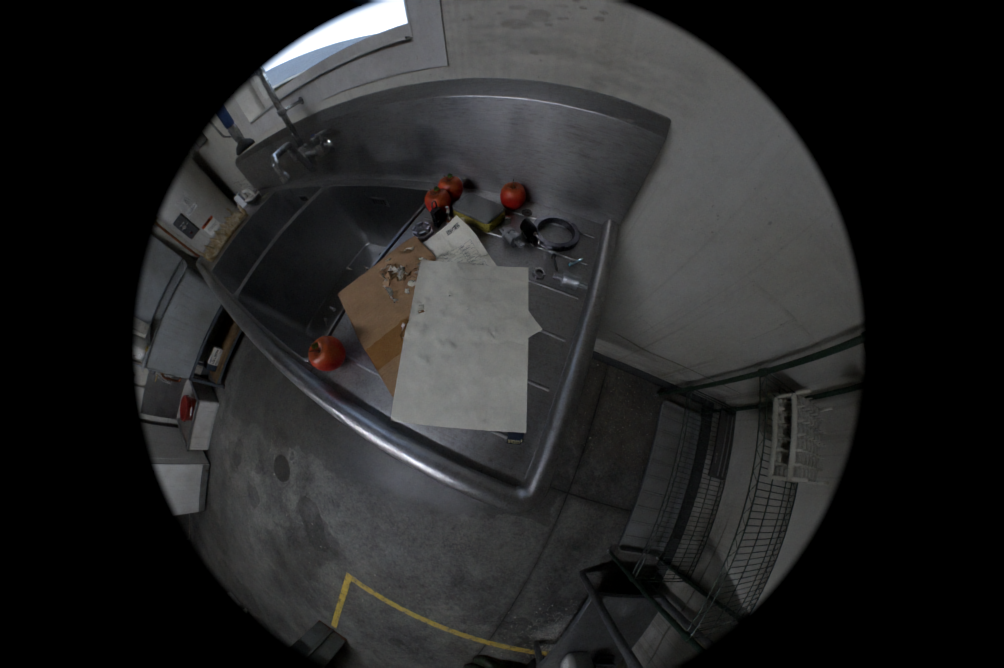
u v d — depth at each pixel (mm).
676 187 293
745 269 332
